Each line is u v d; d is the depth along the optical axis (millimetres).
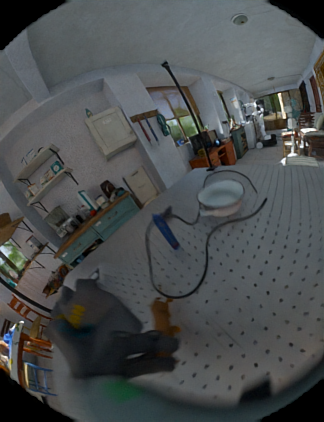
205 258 206
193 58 702
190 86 1401
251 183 305
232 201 288
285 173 245
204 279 170
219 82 1408
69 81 368
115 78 602
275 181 251
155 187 1459
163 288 191
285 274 94
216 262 186
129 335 58
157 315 108
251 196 268
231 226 233
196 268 197
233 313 100
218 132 1845
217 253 200
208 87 1271
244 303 104
